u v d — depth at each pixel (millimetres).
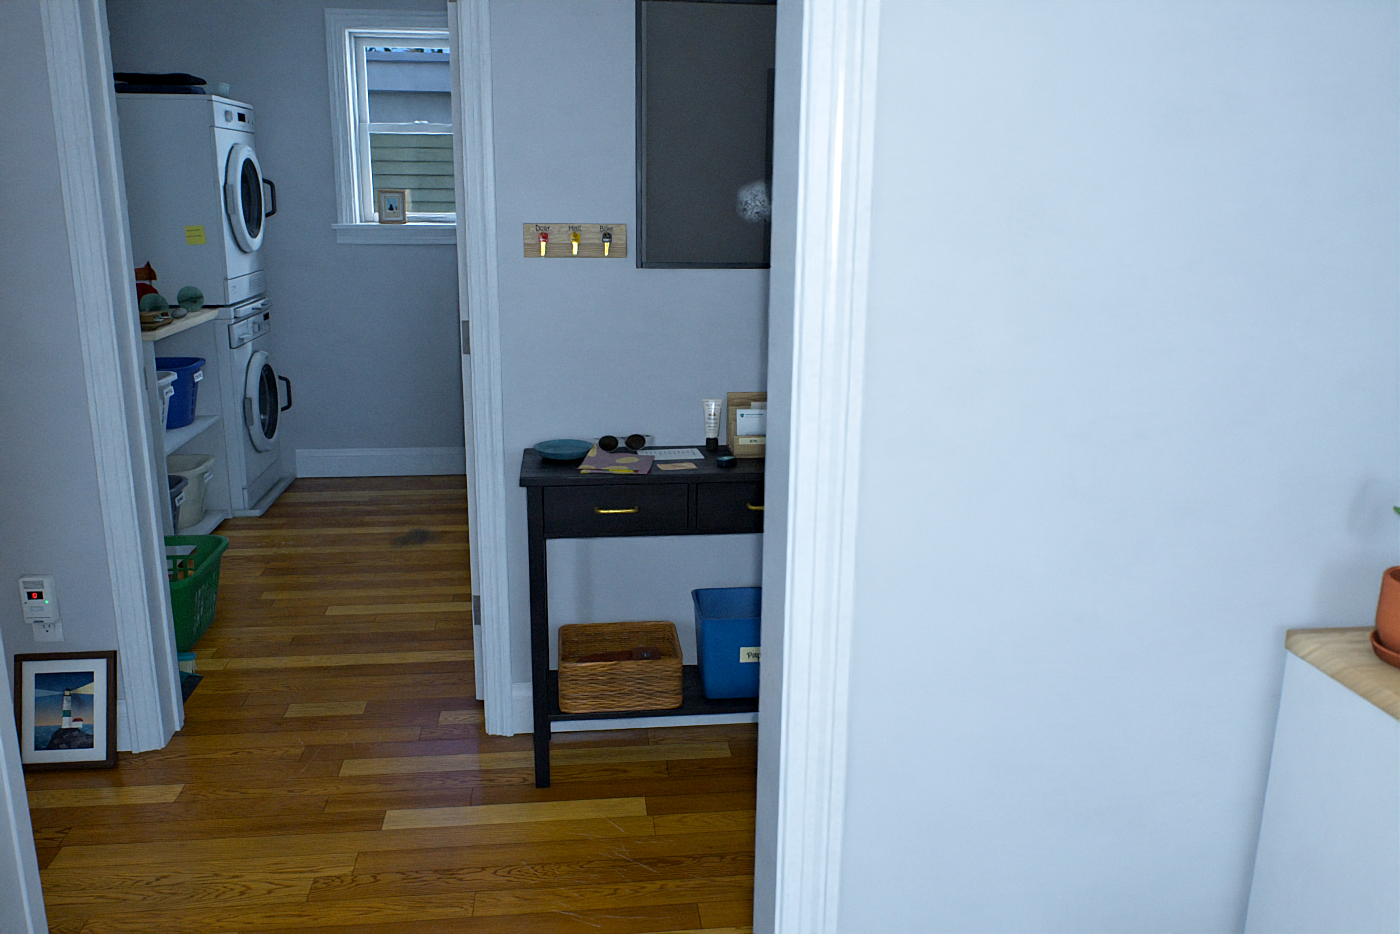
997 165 1120
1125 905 1362
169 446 4113
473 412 2729
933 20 1078
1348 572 1284
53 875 2312
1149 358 1190
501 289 2666
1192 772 1326
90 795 2616
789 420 1168
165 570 2851
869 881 1309
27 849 1697
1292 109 1142
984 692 1265
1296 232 1175
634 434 2723
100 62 2521
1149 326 1181
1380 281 1200
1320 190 1167
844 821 1285
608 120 2601
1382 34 1134
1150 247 1160
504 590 2825
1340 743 1192
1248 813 1350
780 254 1200
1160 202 1150
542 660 2596
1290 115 1143
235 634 3559
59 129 2442
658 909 2232
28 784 2660
